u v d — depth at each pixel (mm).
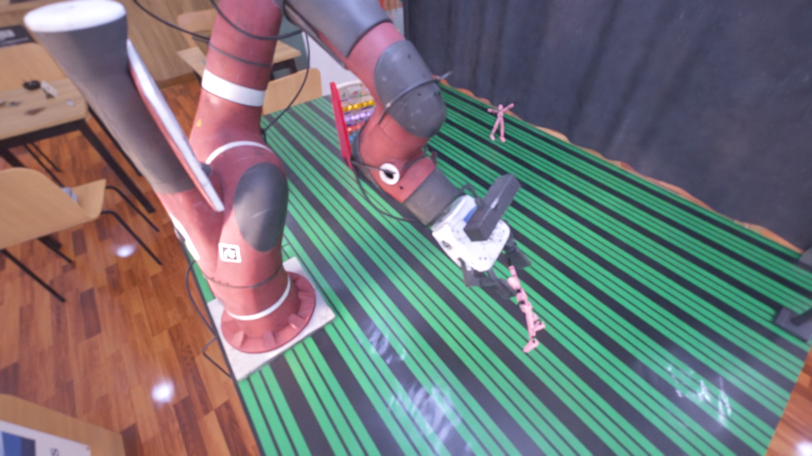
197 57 2285
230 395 1432
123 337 1628
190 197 473
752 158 876
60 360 1553
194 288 1823
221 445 1303
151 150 414
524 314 765
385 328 747
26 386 1473
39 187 1326
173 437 1325
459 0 1374
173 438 1323
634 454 575
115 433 1304
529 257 882
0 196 1279
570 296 797
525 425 608
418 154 488
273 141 1313
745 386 649
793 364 677
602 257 878
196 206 485
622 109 1080
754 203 915
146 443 1312
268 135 1346
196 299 1773
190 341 1608
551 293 804
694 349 702
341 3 356
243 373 667
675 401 632
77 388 1463
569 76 1182
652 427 603
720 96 882
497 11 1283
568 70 1173
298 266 855
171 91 3642
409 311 776
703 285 812
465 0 1361
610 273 842
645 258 873
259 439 600
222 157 543
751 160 879
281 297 685
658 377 663
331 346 720
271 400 645
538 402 635
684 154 1011
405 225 974
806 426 1315
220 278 578
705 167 984
